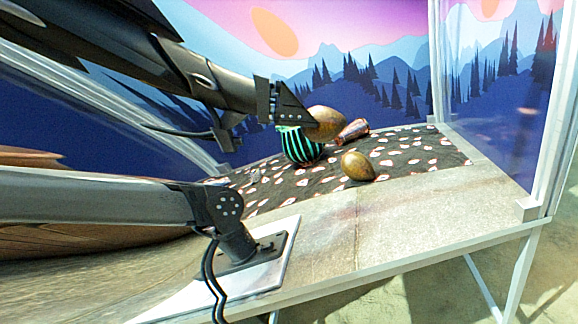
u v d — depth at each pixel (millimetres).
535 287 1300
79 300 234
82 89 468
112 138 475
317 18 517
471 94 622
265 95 218
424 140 768
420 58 783
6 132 414
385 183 513
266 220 392
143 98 500
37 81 457
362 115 838
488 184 520
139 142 499
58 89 466
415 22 669
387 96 833
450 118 879
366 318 1094
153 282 252
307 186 503
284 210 421
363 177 493
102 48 169
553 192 391
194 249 309
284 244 322
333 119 324
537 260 1469
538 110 379
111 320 213
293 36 518
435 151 680
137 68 176
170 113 520
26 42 164
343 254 331
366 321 1081
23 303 235
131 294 238
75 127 454
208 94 194
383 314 1122
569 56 235
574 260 1478
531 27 311
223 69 199
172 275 262
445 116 939
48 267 275
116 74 478
